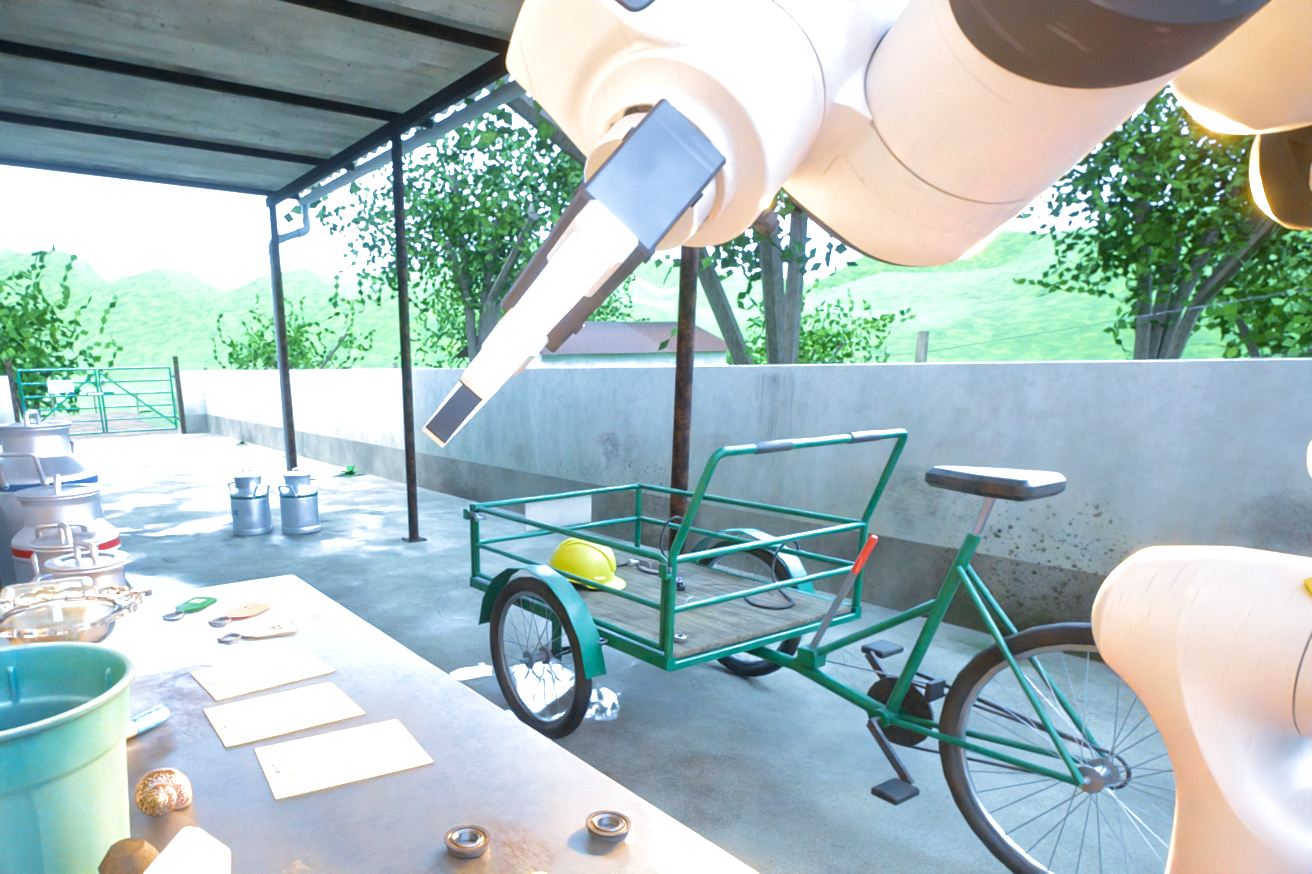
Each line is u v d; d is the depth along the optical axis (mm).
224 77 4474
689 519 2041
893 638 3487
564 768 708
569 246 268
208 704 860
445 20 3773
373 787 684
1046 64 277
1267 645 484
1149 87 284
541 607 2655
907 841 2042
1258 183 540
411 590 4404
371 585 4523
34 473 2468
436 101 4478
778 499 4346
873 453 3837
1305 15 358
